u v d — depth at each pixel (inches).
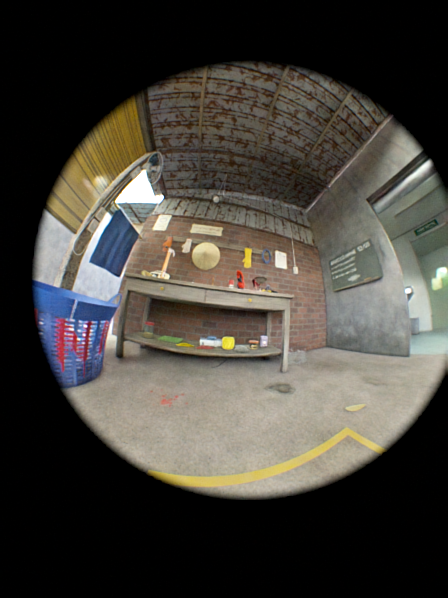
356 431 6.63
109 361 18.16
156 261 55.30
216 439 9.19
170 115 22.15
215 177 68.95
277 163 61.61
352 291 57.73
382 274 39.90
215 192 82.22
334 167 57.10
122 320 26.87
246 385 28.05
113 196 24.94
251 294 41.92
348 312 58.13
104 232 27.39
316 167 60.70
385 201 36.97
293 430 11.08
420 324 38.14
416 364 13.17
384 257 39.08
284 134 40.95
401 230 55.28
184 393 19.63
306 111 25.45
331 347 63.94
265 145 49.00
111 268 35.10
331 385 23.39
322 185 71.17
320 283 81.85
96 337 12.42
